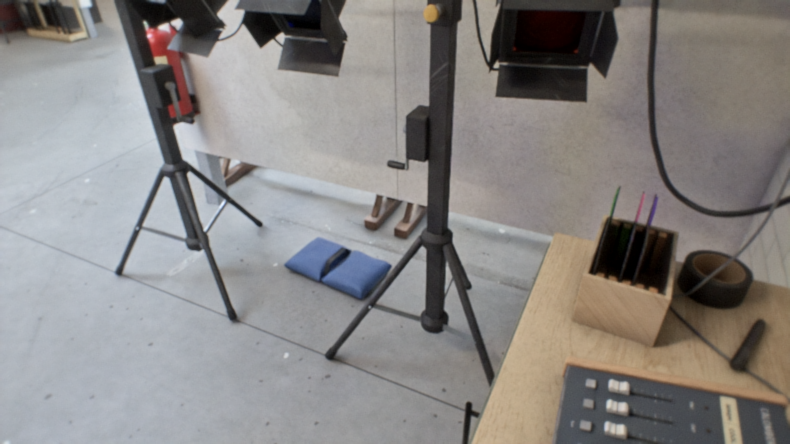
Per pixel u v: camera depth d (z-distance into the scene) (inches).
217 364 71.15
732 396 24.80
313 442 60.94
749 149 55.88
